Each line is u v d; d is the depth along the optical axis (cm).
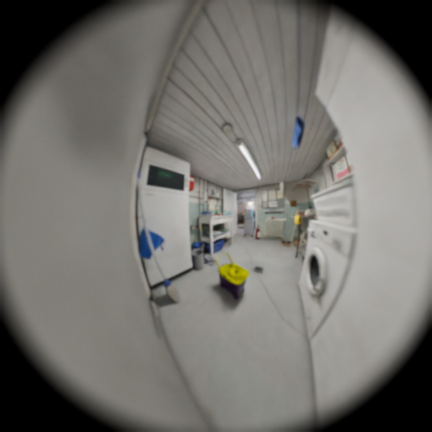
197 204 187.3
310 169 112.3
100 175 7.5
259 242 215.3
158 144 74.9
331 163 52.3
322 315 16.8
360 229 12.3
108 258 9.2
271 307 46.1
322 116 29.0
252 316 42.0
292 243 175.8
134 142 22.5
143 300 23.4
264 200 236.0
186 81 23.5
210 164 135.0
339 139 33.2
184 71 18.0
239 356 18.0
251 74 19.6
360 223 12.4
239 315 44.4
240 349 21.5
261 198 249.3
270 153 96.0
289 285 63.8
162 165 75.3
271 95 29.2
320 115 29.1
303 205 167.4
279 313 39.1
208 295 66.4
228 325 37.2
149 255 51.9
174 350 19.3
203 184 201.6
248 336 28.3
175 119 49.7
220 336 29.9
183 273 95.7
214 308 52.1
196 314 45.7
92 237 6.1
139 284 27.2
